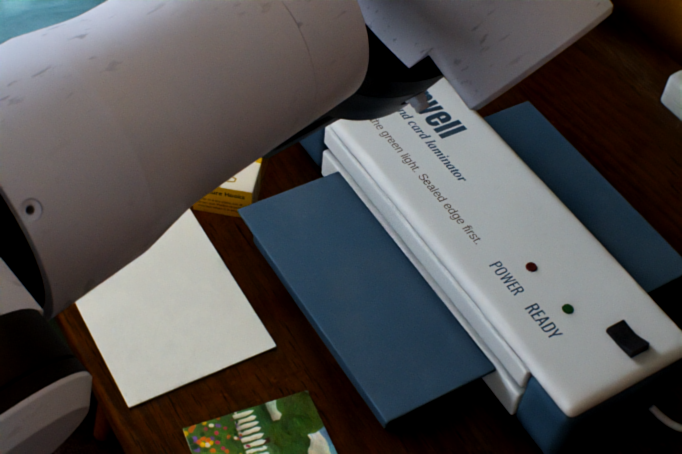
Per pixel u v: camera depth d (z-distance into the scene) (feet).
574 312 2.240
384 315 2.354
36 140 0.867
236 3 1.004
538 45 1.191
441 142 2.545
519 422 2.284
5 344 0.701
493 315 2.226
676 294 2.581
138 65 0.938
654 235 2.575
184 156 0.961
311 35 1.040
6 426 0.668
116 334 2.377
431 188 2.444
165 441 2.218
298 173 2.752
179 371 2.327
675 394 2.388
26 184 0.855
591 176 2.691
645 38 3.238
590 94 3.043
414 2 1.239
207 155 0.986
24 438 0.683
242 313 2.442
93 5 3.044
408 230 2.418
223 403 2.290
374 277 2.421
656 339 2.208
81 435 4.978
